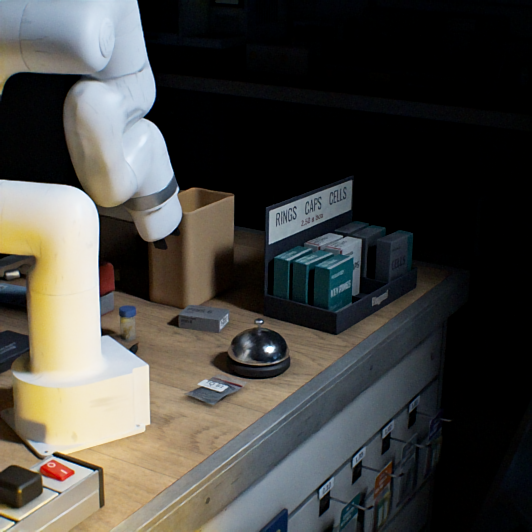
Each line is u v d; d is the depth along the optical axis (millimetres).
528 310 2879
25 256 1795
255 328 1369
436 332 1778
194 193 1660
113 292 1636
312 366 1385
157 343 1448
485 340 2970
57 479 1011
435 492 1925
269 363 1339
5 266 1745
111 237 1765
